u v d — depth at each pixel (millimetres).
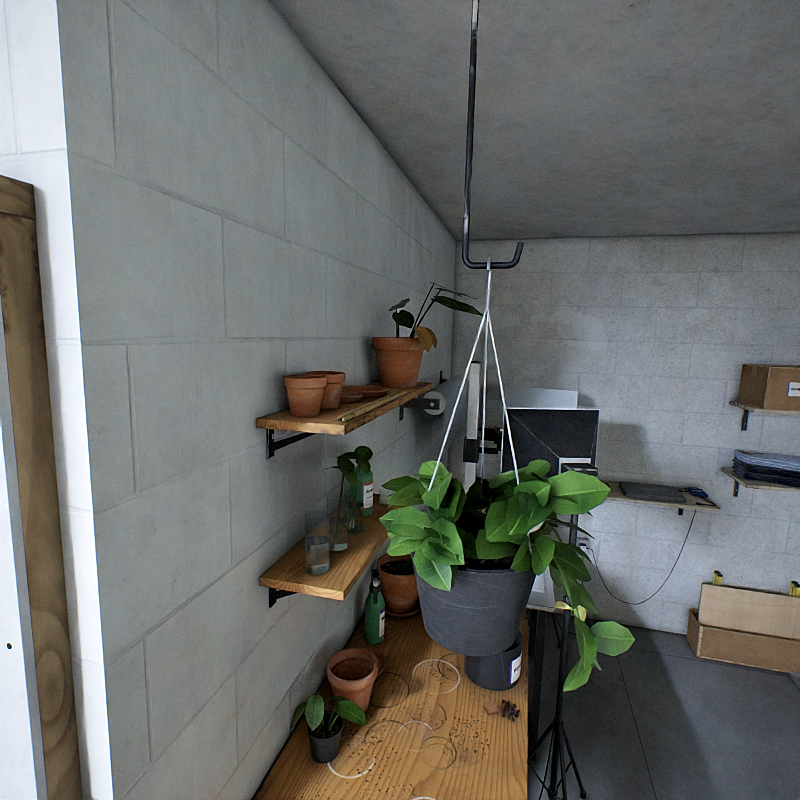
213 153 735
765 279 2630
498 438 2237
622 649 535
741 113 1244
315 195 1080
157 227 635
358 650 1247
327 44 988
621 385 2892
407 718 1171
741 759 2105
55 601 580
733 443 2776
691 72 1059
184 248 687
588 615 3128
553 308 2936
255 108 835
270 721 1023
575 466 1588
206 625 789
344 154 1226
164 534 682
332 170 1161
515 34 940
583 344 2918
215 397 776
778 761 2099
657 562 2972
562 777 1687
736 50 975
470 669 1301
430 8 871
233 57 768
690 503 2611
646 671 2646
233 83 772
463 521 700
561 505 518
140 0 587
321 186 1107
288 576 941
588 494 521
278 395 973
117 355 586
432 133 1416
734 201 2032
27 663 550
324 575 949
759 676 2629
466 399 2635
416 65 1058
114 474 592
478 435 2180
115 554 601
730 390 2744
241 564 879
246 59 802
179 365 691
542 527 579
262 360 906
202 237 722
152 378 643
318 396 918
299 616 1131
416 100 1217
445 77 1105
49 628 575
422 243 2133
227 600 842
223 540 820
